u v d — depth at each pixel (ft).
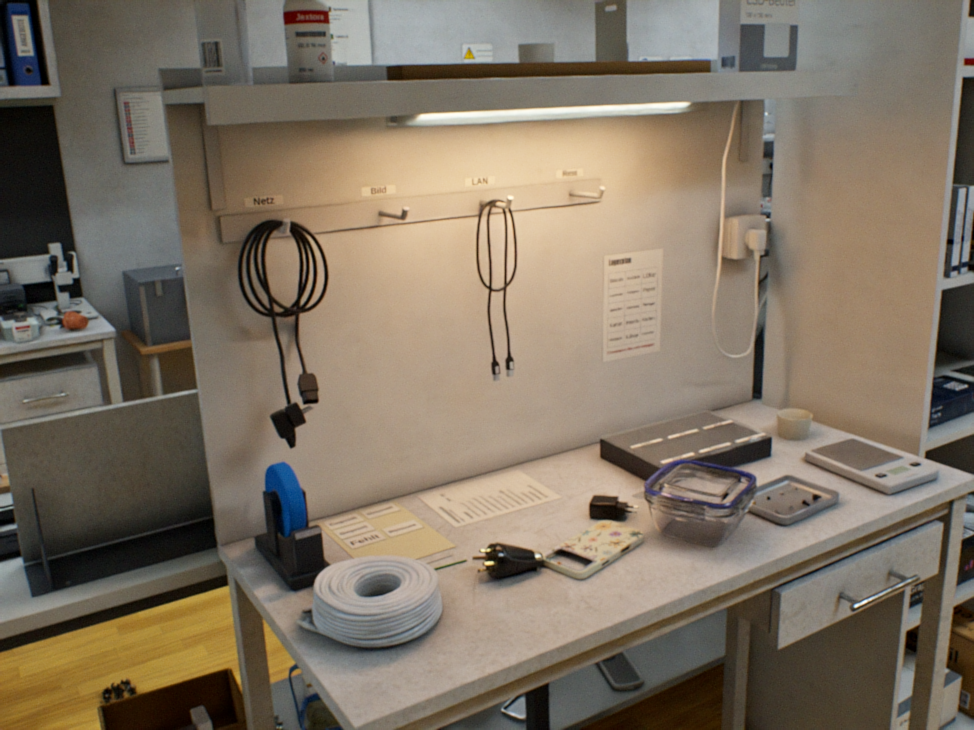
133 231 14.288
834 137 5.994
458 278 5.255
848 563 4.935
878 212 5.814
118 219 14.135
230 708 6.770
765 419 6.402
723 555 4.567
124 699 6.384
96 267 14.119
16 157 13.202
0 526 5.545
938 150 5.399
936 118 5.375
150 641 9.314
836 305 6.212
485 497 5.321
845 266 6.096
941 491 5.186
